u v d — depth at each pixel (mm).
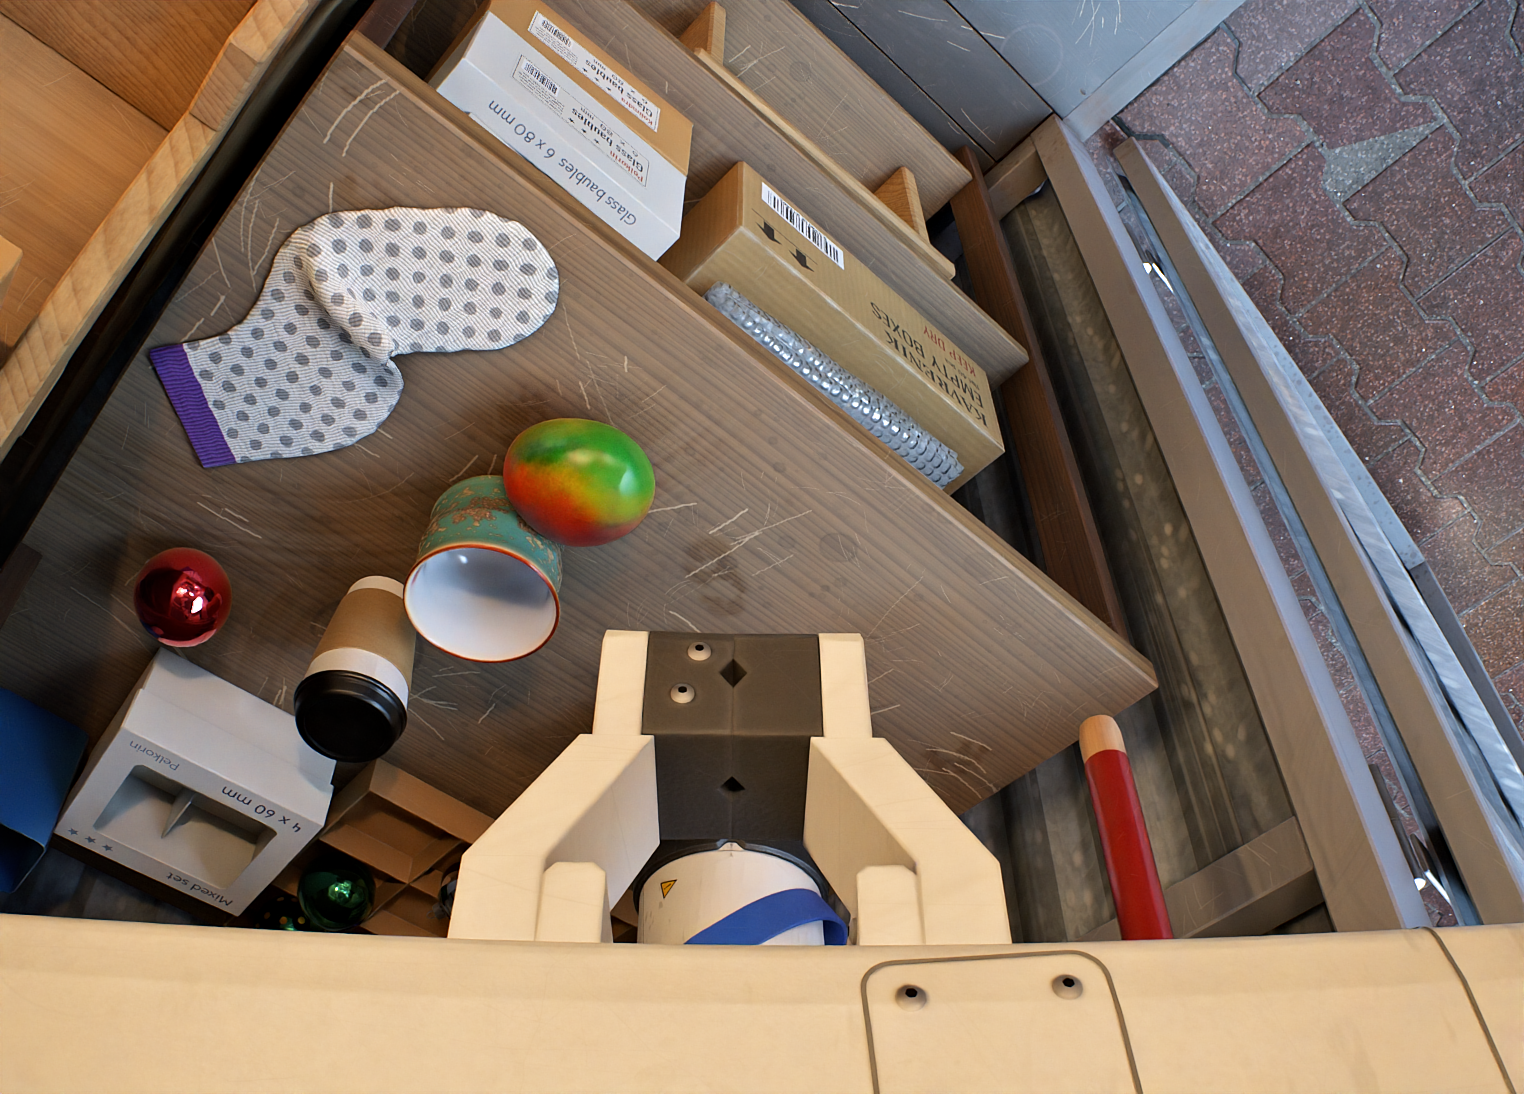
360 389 696
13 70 572
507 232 638
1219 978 104
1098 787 710
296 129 601
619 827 134
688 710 137
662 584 798
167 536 767
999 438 1089
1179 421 1042
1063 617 822
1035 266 1435
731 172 1032
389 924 1015
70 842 971
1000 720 884
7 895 996
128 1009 97
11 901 992
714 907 715
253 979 100
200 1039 96
